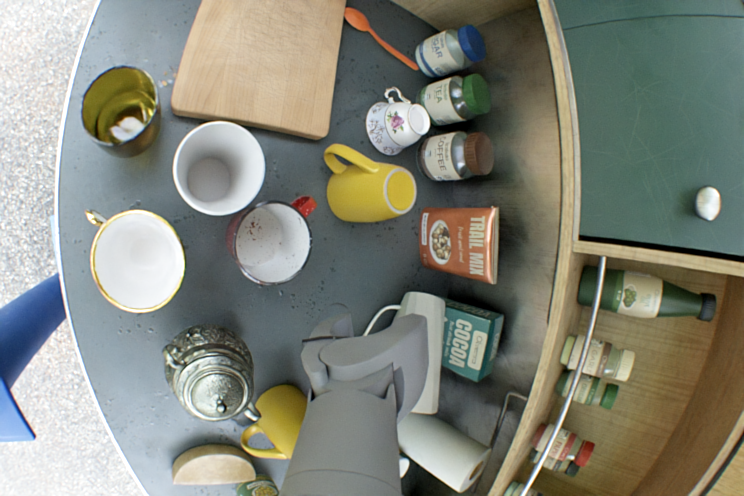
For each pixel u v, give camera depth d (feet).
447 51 1.345
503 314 1.608
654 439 0.698
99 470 2.247
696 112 0.338
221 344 0.848
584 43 0.583
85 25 1.763
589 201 0.683
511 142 1.495
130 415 0.781
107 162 0.704
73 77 0.536
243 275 1.090
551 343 0.777
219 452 0.971
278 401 1.108
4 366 0.422
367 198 1.092
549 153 1.307
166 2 0.682
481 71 1.579
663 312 0.638
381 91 1.414
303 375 1.311
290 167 1.164
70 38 1.681
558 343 0.829
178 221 0.906
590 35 0.556
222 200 0.917
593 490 0.903
